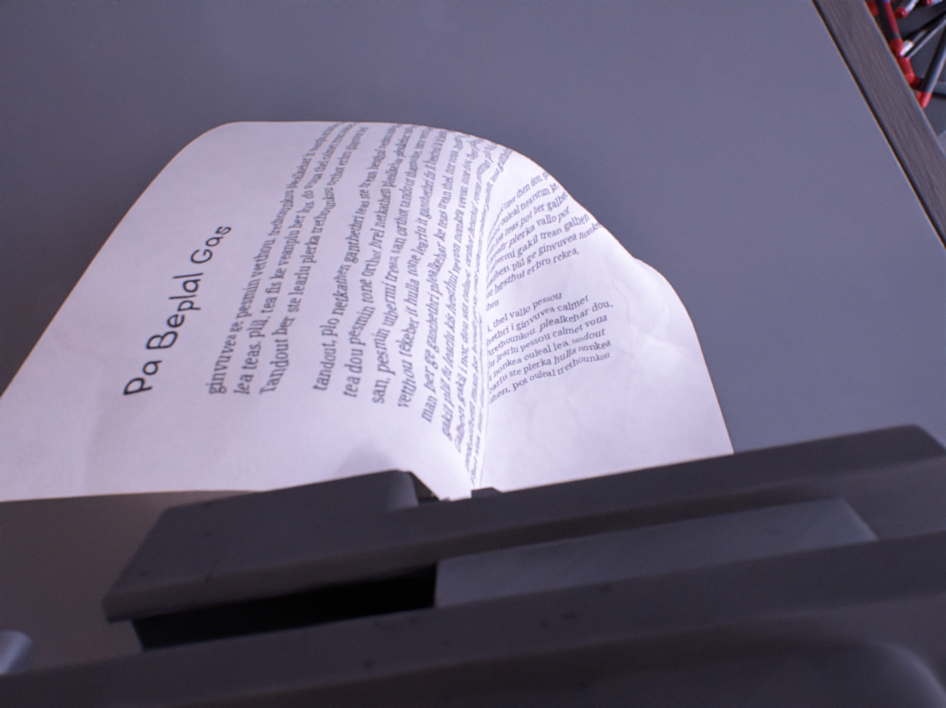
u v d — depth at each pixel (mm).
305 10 285
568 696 58
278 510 86
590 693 58
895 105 277
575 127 283
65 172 294
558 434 286
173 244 167
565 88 283
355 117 287
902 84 276
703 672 57
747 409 287
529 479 288
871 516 73
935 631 56
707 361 286
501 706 58
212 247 164
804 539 67
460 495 126
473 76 284
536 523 73
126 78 290
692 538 70
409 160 197
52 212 295
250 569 76
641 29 280
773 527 70
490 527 74
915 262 280
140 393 130
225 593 77
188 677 63
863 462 72
